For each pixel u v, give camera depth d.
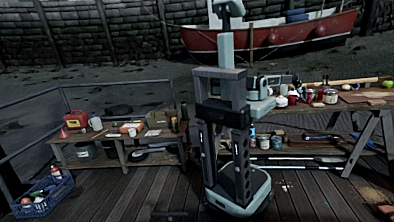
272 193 2.159
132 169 2.884
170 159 2.742
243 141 1.591
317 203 2.123
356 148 2.246
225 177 2.141
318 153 2.367
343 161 2.611
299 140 2.529
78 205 2.438
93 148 2.950
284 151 2.432
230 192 1.958
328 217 1.991
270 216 2.024
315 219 1.976
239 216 1.836
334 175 2.438
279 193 2.253
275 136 2.502
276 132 2.753
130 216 2.197
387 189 2.245
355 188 2.268
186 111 2.819
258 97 1.625
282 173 2.514
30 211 2.443
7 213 2.621
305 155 2.783
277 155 2.827
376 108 2.050
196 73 1.630
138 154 2.819
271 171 2.558
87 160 2.933
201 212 2.128
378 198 2.153
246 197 1.790
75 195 2.588
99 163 2.860
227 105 1.584
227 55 1.547
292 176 2.460
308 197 2.190
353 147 2.266
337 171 2.491
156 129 2.704
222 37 1.503
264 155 2.850
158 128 2.713
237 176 1.714
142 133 2.652
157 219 2.119
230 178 2.121
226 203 1.869
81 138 2.711
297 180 2.400
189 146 2.976
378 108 2.048
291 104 2.219
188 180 2.555
